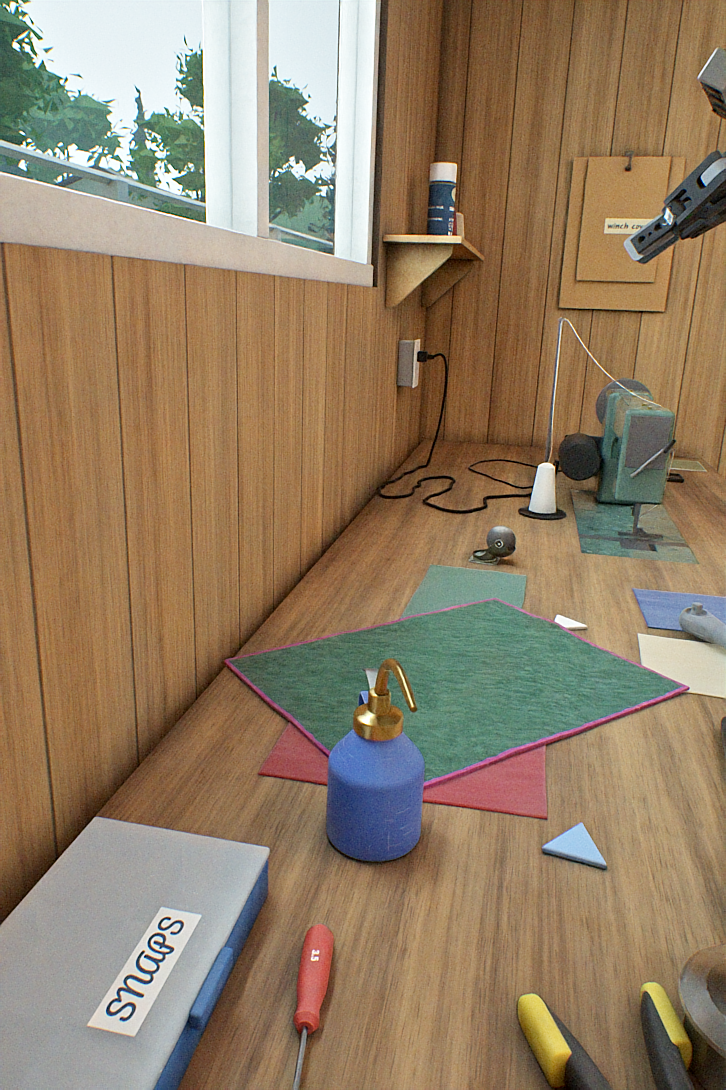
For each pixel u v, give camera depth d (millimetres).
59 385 589
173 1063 425
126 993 448
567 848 634
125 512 705
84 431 628
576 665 964
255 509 1051
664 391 2374
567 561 1371
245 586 1040
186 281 782
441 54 2256
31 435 561
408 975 516
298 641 1013
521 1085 446
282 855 623
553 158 2267
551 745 793
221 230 879
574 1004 499
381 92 1587
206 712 833
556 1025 459
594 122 2220
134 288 684
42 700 605
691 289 2283
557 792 717
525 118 2254
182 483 818
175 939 487
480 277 2397
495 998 501
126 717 744
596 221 2261
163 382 754
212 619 936
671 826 675
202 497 872
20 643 571
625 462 1454
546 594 1210
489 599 1168
